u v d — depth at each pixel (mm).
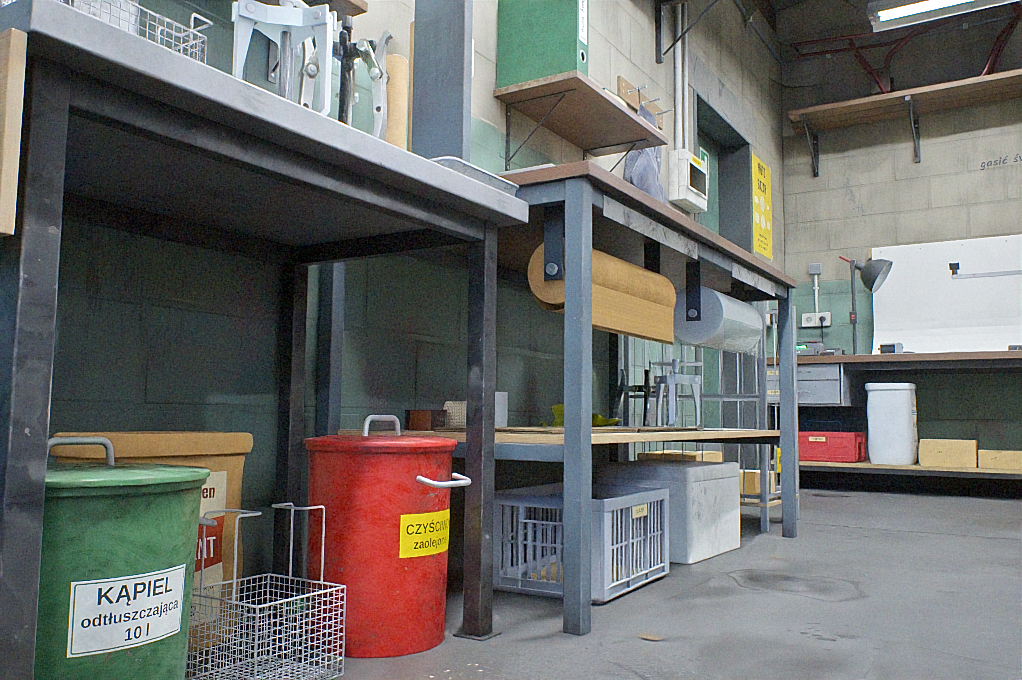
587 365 1572
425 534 1407
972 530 3060
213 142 1045
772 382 4887
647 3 3749
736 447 4899
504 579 1891
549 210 1746
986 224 4988
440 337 2352
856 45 5481
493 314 1559
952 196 5099
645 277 1975
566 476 1553
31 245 846
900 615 1703
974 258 4939
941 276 5026
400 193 1351
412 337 2248
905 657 1400
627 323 1880
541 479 2792
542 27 2561
